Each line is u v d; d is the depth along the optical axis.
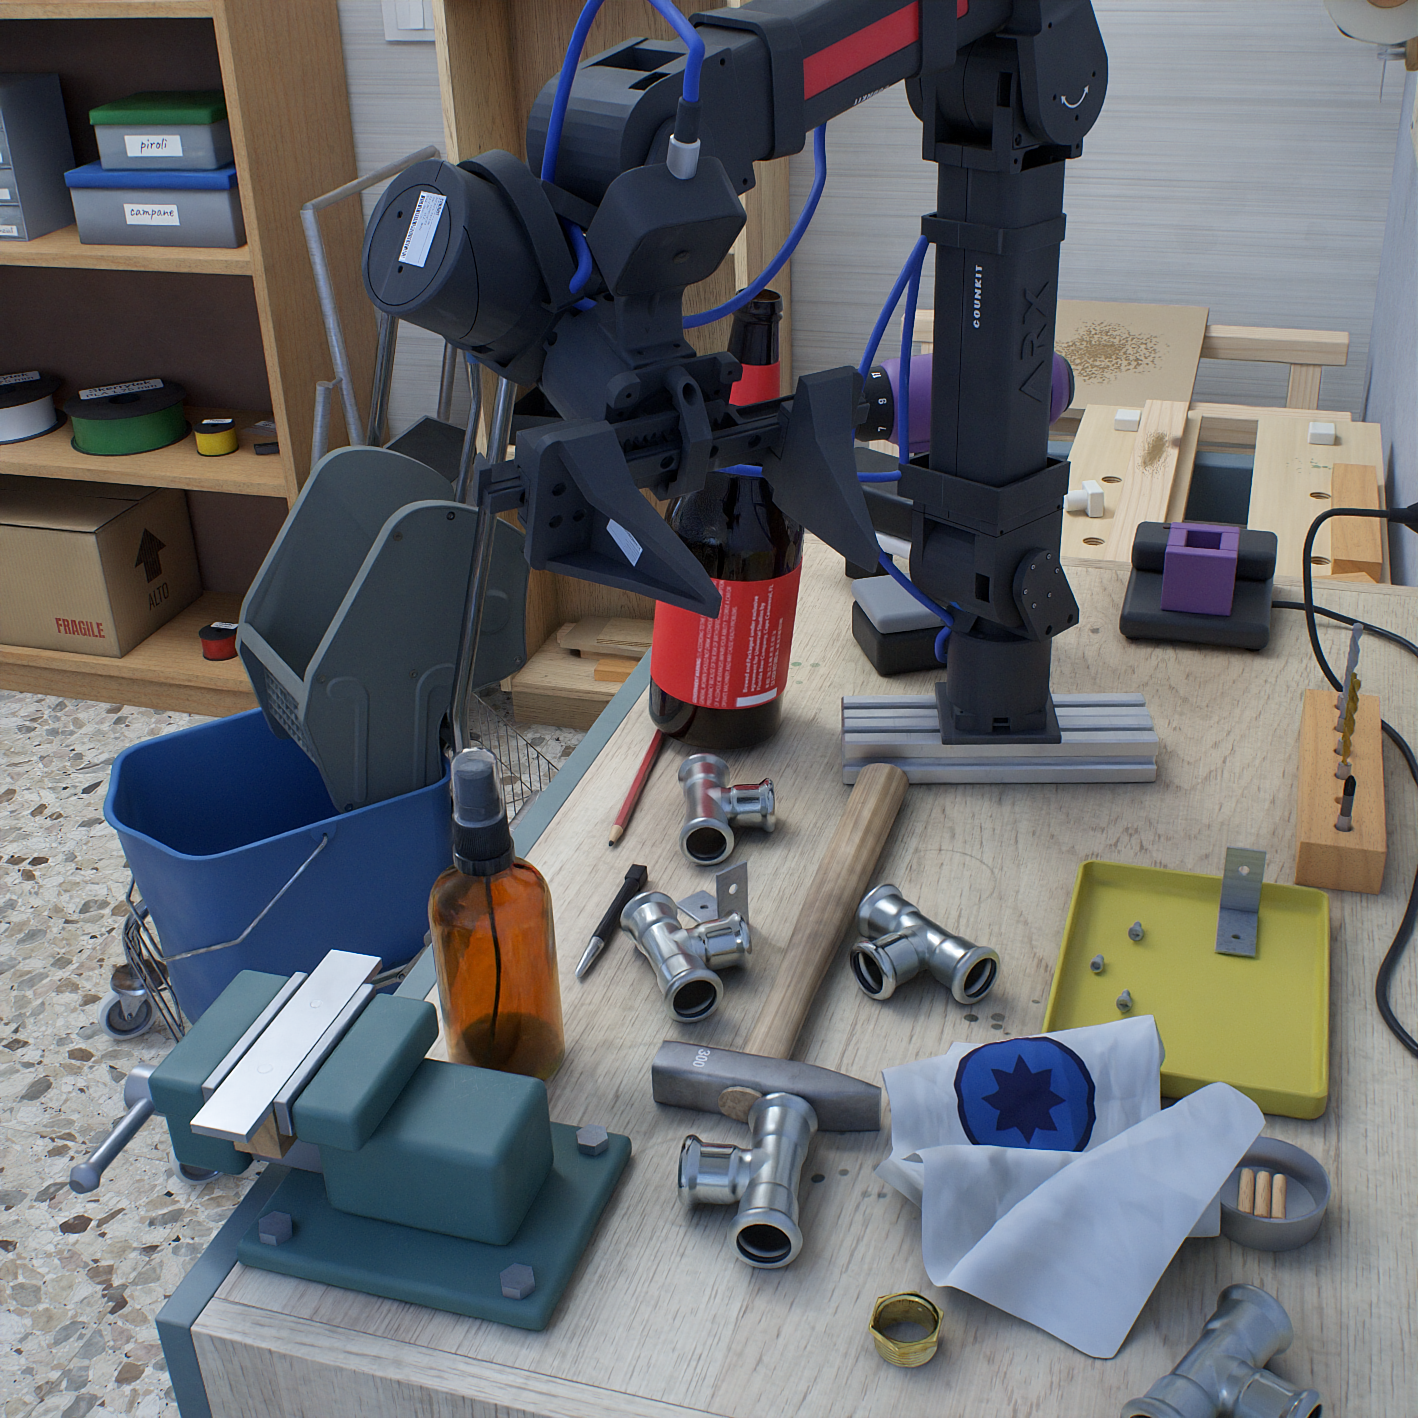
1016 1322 0.703
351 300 2.848
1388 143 2.367
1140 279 2.549
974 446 0.955
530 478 0.646
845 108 0.783
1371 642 1.212
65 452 2.931
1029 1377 0.679
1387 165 2.380
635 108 0.695
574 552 0.677
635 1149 0.799
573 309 0.707
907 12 0.790
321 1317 0.718
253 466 2.836
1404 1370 0.674
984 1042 0.856
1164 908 0.942
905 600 1.191
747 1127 0.809
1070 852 0.998
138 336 3.083
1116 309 2.445
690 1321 0.710
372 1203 0.740
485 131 2.586
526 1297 0.709
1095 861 0.961
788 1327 0.705
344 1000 0.768
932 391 0.965
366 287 0.693
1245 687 1.162
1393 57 1.465
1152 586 1.252
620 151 0.697
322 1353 0.702
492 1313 0.708
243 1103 0.711
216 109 2.609
